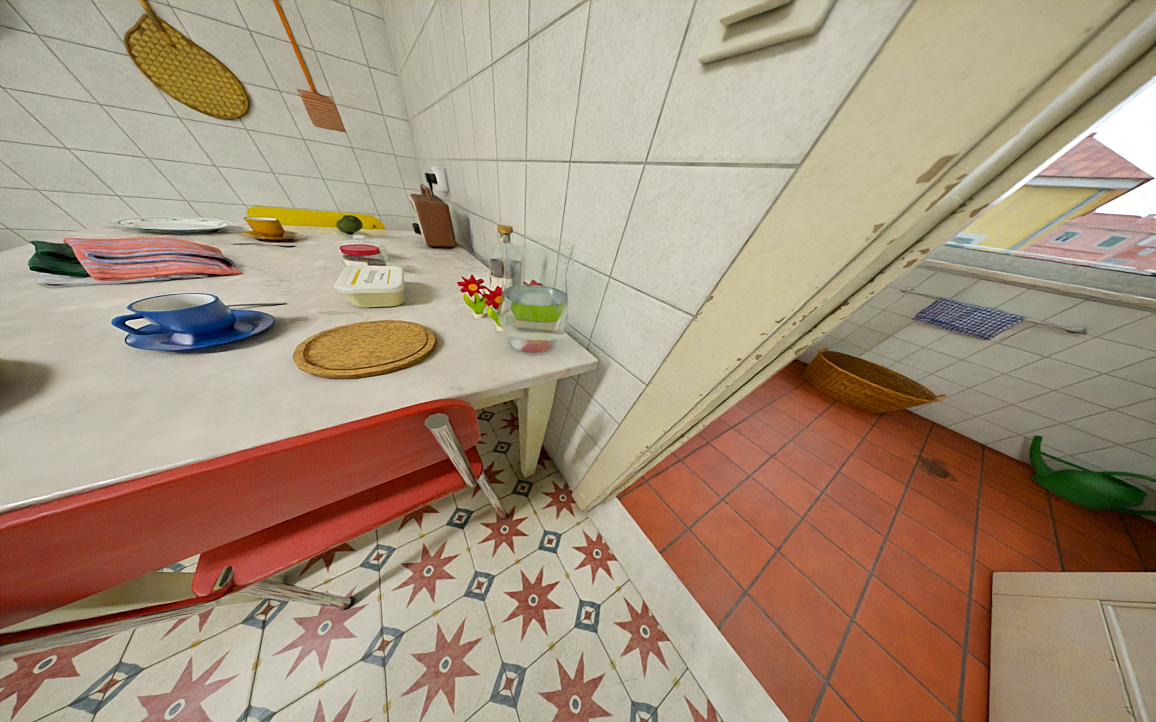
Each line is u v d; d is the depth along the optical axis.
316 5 0.793
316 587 0.584
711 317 0.236
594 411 0.522
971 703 0.567
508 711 0.480
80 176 0.815
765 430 1.222
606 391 0.457
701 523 0.817
